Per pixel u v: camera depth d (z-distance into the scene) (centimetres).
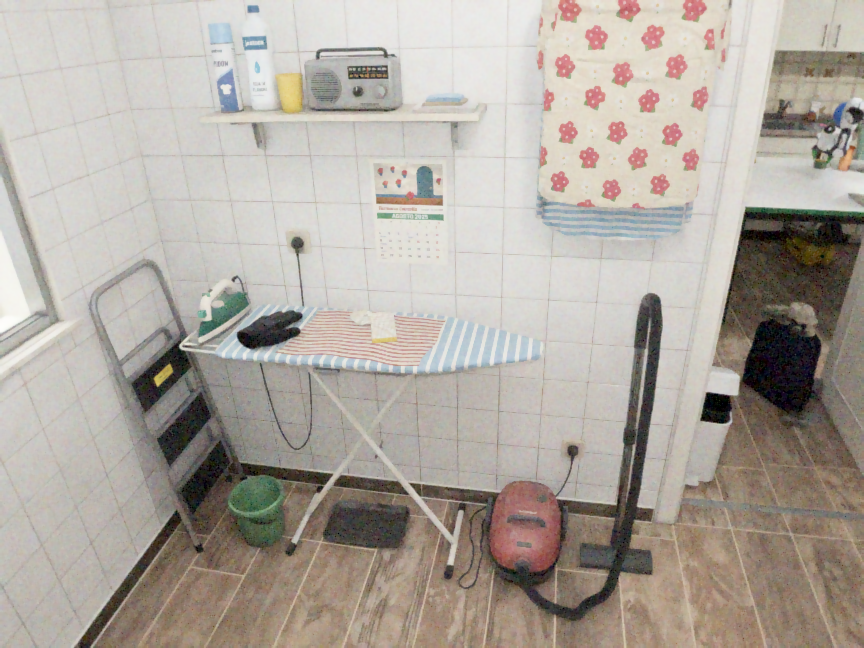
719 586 201.9
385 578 210.7
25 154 155.0
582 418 214.5
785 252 468.9
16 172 153.7
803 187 361.3
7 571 156.3
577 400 211.3
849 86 473.2
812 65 472.0
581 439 218.8
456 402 221.8
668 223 170.0
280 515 223.4
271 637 191.0
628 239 174.6
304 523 231.7
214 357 234.2
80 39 170.2
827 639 181.9
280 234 203.6
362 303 209.9
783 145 452.3
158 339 217.6
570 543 221.8
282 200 197.7
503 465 231.1
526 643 186.7
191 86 185.5
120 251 194.6
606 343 199.0
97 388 188.0
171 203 206.3
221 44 165.0
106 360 191.5
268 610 200.1
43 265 166.2
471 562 215.0
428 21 164.2
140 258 204.8
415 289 203.4
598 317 195.3
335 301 211.7
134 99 191.1
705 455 241.0
